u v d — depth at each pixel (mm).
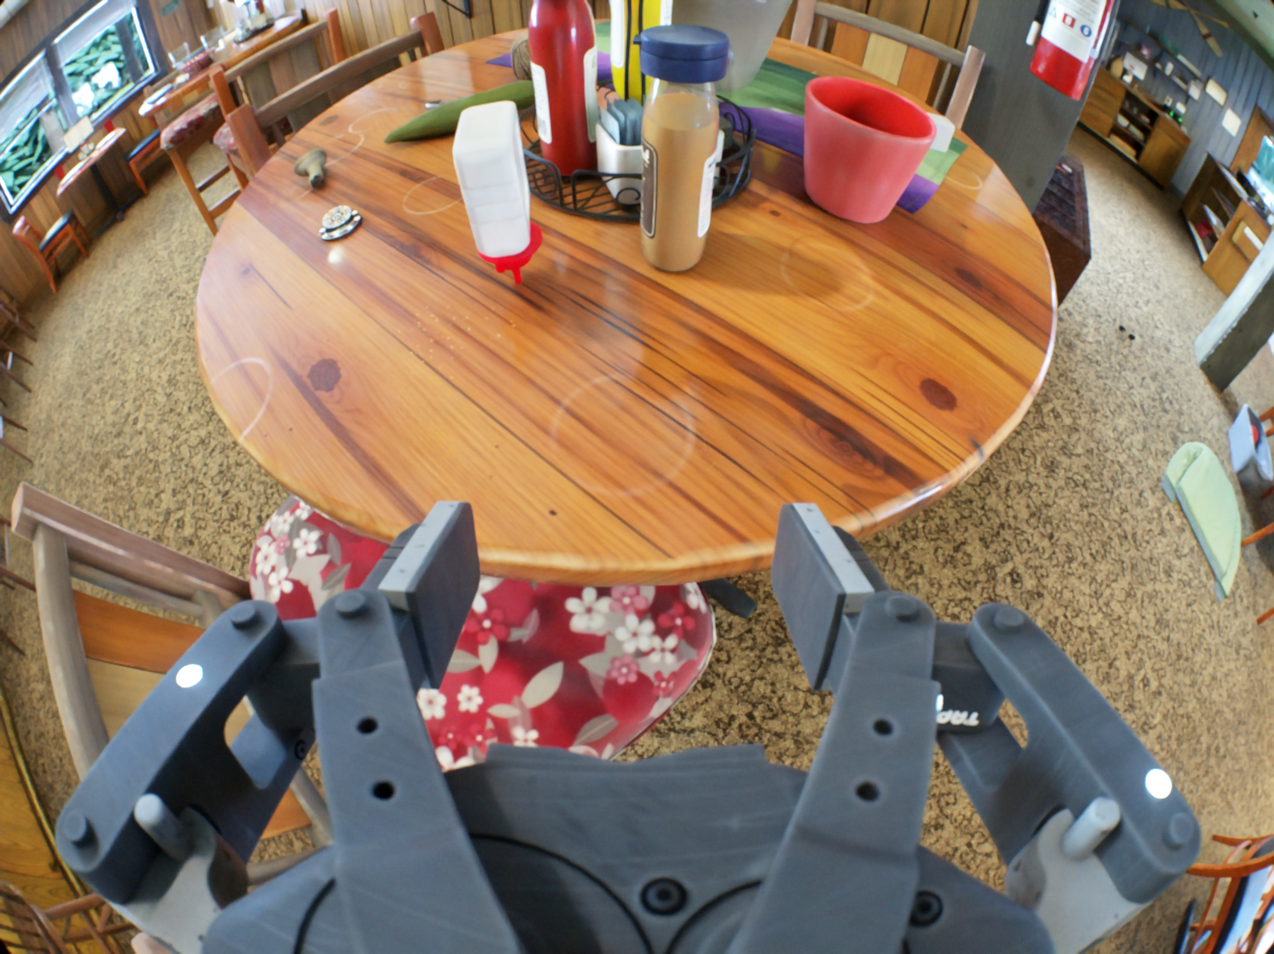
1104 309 1903
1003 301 350
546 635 488
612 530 263
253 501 1411
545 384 303
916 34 780
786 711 1168
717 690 1196
